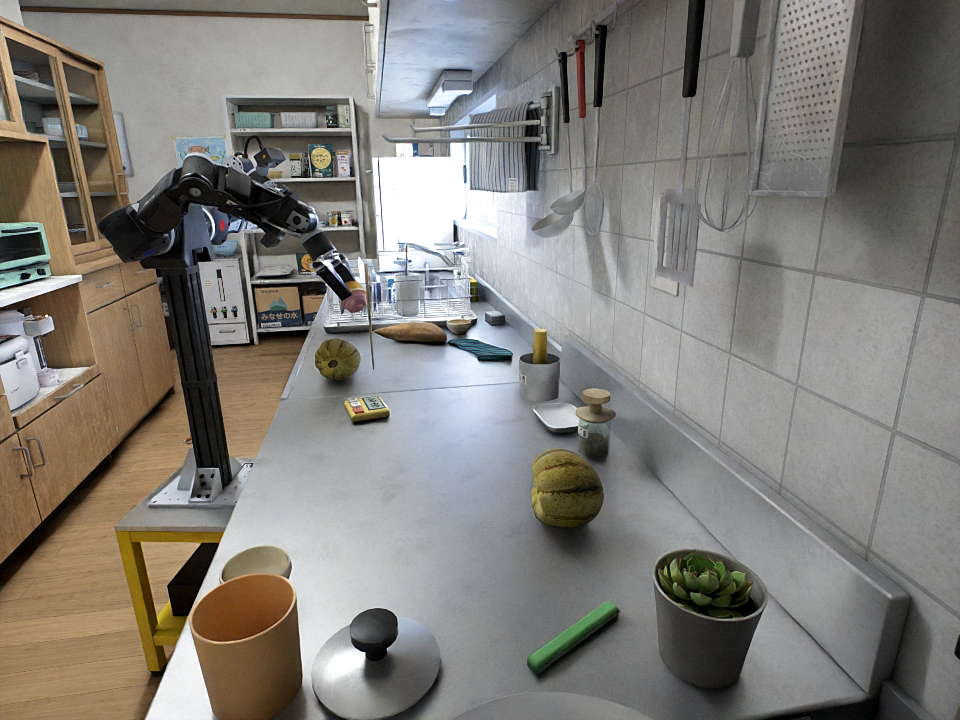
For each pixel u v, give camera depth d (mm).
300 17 4503
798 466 546
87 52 4343
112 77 4416
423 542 669
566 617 550
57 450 2215
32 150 2318
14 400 2055
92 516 2296
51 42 2595
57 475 2204
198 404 1456
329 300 1656
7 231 2102
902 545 439
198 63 4486
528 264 1476
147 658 1514
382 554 649
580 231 1085
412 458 875
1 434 1902
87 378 2480
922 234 406
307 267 4877
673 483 756
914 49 403
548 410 1036
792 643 514
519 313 1569
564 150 1144
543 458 681
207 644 419
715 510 661
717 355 666
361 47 4648
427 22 1267
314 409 1075
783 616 546
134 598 1457
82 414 2414
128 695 1480
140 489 2497
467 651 512
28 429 2046
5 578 1937
